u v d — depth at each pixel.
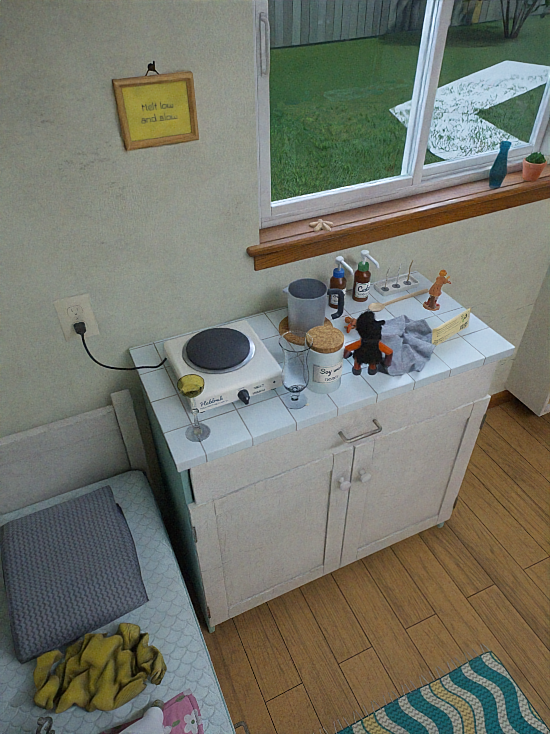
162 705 1.116
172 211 1.289
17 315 1.281
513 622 1.758
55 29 0.997
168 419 1.249
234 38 1.128
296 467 1.375
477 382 1.489
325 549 1.692
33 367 1.380
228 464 1.245
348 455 1.433
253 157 1.295
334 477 1.467
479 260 1.859
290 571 1.694
